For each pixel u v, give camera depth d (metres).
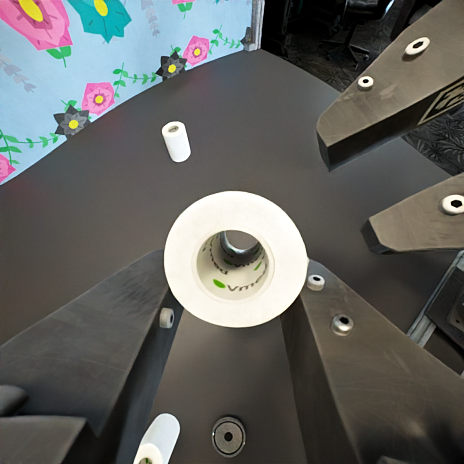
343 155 0.087
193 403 0.277
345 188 0.414
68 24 0.344
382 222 0.064
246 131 0.476
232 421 0.248
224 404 0.276
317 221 0.388
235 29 0.567
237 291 0.072
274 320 0.326
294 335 0.066
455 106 0.074
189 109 0.514
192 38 0.515
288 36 1.867
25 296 0.342
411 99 0.064
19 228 0.401
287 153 0.449
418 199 0.059
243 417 0.267
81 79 0.418
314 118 0.495
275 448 0.249
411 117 0.071
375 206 0.397
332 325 0.052
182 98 0.535
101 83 0.459
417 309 0.315
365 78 0.071
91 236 0.388
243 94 0.533
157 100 0.538
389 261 0.352
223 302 0.066
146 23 0.415
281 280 0.063
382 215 0.064
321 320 0.055
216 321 0.067
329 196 0.407
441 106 0.070
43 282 0.353
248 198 0.062
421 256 0.352
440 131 1.601
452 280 0.307
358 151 0.087
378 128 0.073
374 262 0.354
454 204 0.052
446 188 0.055
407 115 0.069
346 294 0.067
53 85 0.390
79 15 0.345
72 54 0.374
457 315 0.282
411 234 0.058
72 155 0.477
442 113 0.075
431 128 1.619
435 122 1.650
